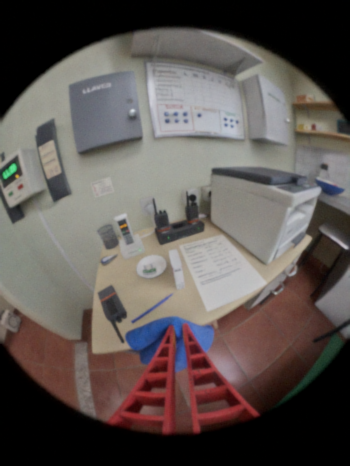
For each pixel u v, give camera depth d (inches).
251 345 22.02
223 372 17.66
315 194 11.07
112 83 9.31
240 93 16.51
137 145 18.70
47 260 21.38
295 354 13.83
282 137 20.50
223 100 17.24
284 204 9.52
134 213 24.91
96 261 26.85
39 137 10.00
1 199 9.77
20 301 11.28
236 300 11.18
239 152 25.62
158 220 19.69
